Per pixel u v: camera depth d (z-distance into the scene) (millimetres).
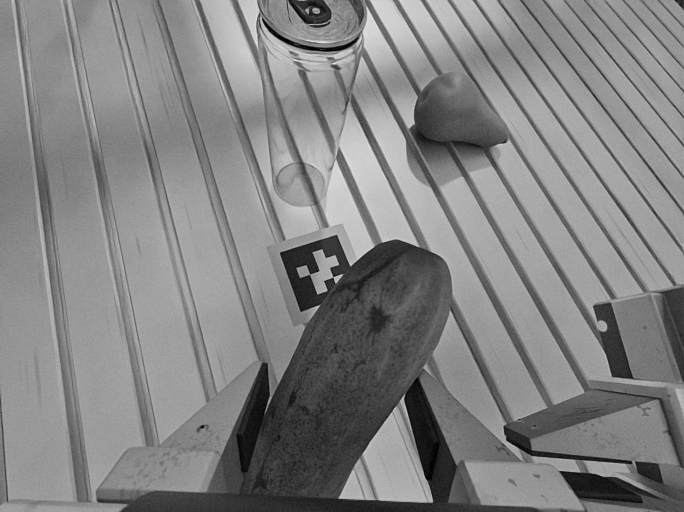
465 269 280
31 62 293
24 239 228
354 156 303
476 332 261
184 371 216
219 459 70
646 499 91
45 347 207
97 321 217
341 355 87
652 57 453
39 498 181
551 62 408
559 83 401
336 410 86
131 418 201
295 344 234
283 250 258
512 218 309
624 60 438
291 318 240
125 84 288
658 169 371
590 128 376
